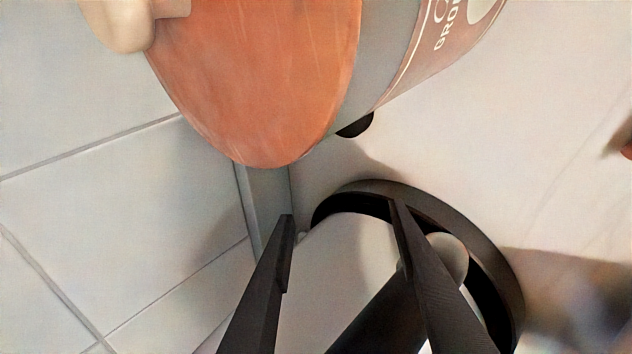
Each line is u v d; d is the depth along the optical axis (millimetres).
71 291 219
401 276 116
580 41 127
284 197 331
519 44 141
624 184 140
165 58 115
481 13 117
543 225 172
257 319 82
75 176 193
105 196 211
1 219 175
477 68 158
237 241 328
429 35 93
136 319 271
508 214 183
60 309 219
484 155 176
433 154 198
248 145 105
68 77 172
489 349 64
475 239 193
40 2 153
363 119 210
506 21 141
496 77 154
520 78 147
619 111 129
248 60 82
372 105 104
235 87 93
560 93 140
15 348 207
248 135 101
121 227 228
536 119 151
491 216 191
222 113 106
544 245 177
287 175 320
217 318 354
